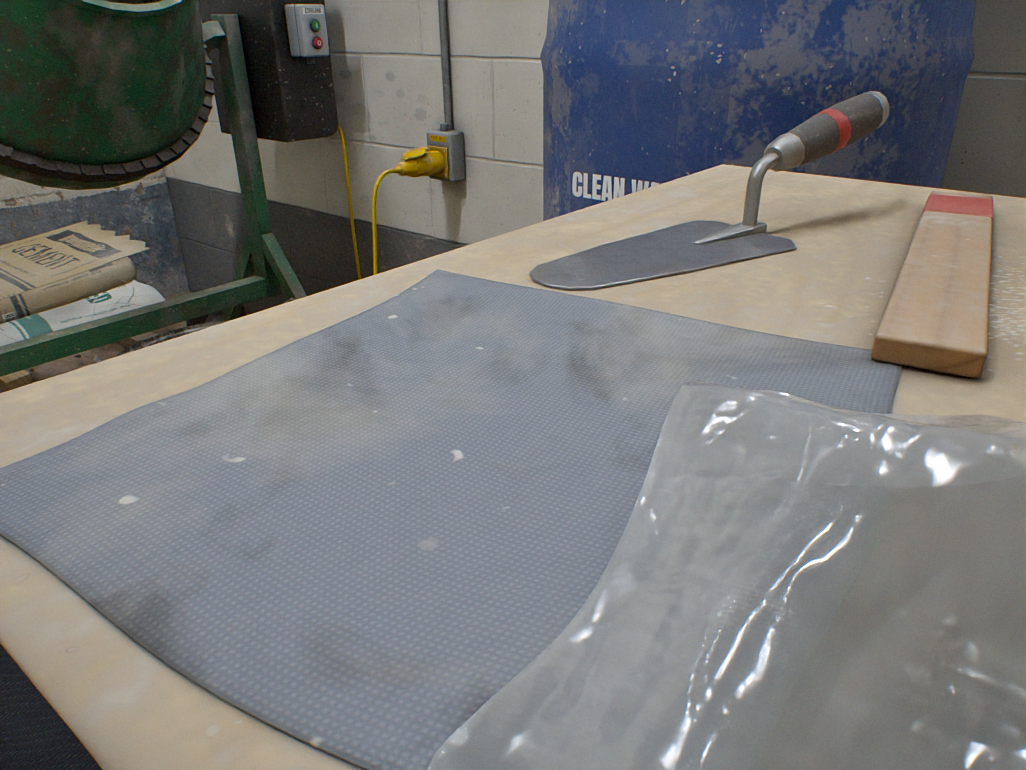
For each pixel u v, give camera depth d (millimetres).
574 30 958
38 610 189
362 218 2222
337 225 2308
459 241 2004
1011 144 1176
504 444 257
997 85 1162
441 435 263
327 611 185
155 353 332
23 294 2228
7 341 2214
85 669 171
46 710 157
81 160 1557
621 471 242
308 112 1969
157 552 206
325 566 201
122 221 2801
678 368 311
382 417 275
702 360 318
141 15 1392
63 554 206
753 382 298
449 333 347
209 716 160
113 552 206
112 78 1458
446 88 1828
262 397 289
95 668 172
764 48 831
